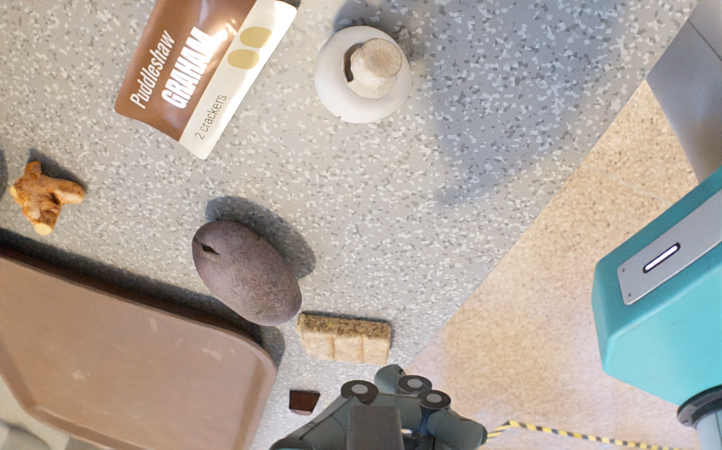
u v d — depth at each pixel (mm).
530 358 2052
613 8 205
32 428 748
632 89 232
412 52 235
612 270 412
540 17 214
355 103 212
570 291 1737
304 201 308
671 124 556
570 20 213
